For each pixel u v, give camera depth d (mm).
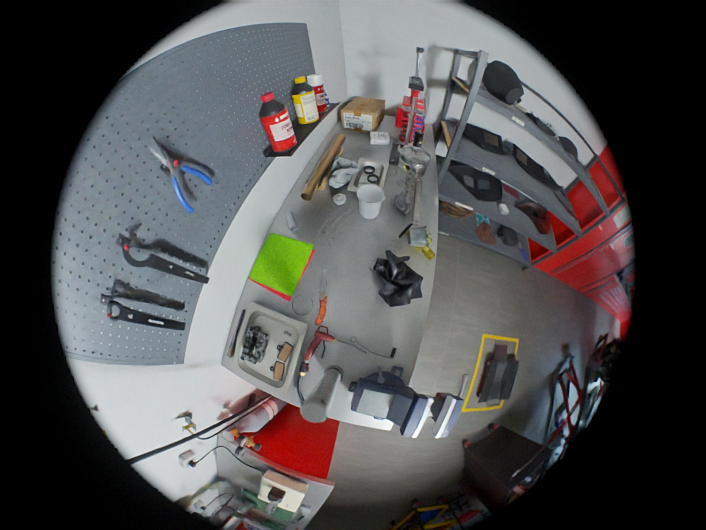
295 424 848
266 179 601
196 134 237
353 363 524
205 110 218
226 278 539
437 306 1405
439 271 1508
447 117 889
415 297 578
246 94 295
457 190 1094
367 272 624
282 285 625
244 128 368
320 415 233
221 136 310
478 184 1114
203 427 374
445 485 614
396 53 527
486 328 1274
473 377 1133
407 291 540
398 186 749
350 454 982
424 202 711
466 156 723
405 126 634
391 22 278
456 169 1091
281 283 628
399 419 335
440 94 729
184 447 224
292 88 445
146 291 226
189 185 287
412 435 288
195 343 412
